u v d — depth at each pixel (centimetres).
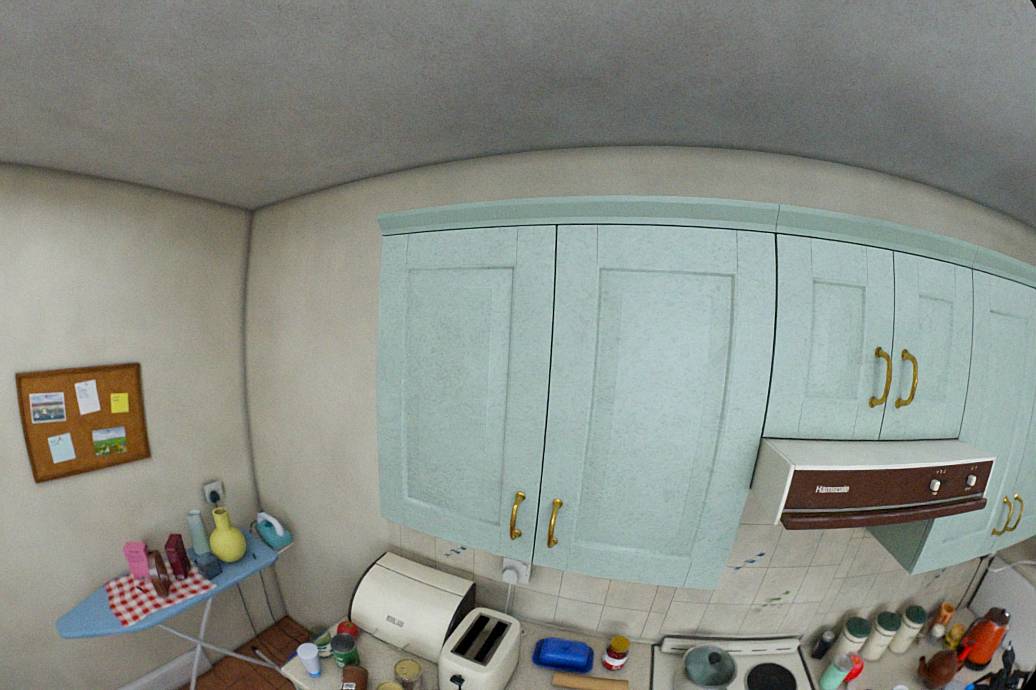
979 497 18.9
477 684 61.4
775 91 45.6
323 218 125.6
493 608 103.8
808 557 65.3
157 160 75.4
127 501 88.2
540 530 65.1
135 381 97.2
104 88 34.9
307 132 79.3
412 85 62.7
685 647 75.4
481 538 70.2
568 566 63.1
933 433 32.9
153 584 70.7
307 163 99.6
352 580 131.1
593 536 61.7
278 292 137.6
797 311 46.4
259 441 149.7
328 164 102.1
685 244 53.6
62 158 50.1
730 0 29.1
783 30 30.2
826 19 23.4
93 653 46.8
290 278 134.0
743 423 50.7
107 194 77.5
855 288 41.9
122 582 69.5
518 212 63.2
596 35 44.7
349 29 43.5
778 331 47.9
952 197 41.8
